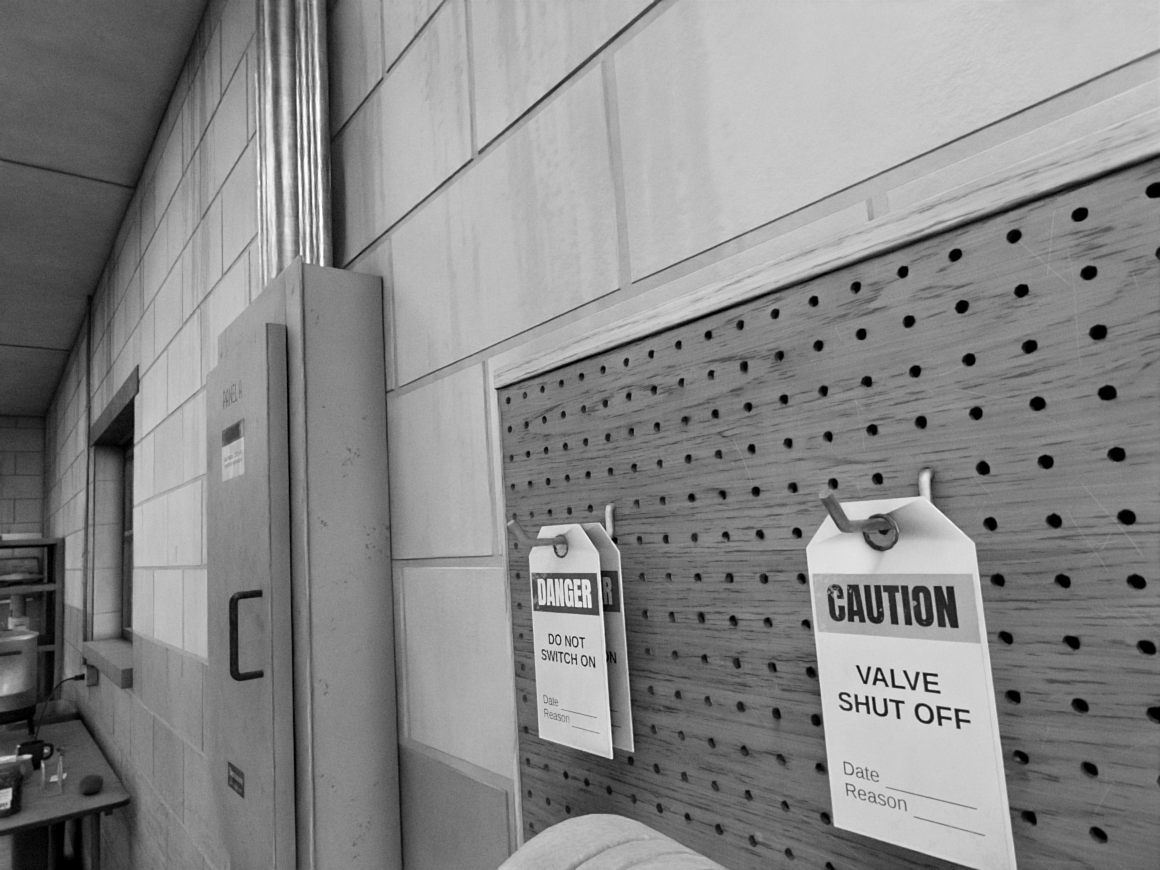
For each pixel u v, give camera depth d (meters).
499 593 0.686
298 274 0.838
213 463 1.026
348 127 1.009
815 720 0.400
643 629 0.501
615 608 0.476
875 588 0.318
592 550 0.468
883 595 0.316
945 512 0.345
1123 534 0.291
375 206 0.931
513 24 0.690
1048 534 0.311
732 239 0.482
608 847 0.155
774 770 0.416
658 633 0.489
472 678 0.721
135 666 2.316
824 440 0.396
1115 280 0.295
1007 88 0.352
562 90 0.632
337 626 0.817
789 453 0.413
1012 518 0.322
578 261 0.606
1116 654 0.292
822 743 0.392
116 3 1.706
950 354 0.345
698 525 0.464
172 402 1.940
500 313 0.698
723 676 0.446
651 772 0.492
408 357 0.850
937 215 0.348
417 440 0.825
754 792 0.426
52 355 4.516
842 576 0.331
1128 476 0.290
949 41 0.374
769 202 0.458
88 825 3.199
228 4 1.567
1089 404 0.301
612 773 0.522
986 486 0.331
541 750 0.588
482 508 0.715
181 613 1.789
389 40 0.910
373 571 0.852
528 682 0.604
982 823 0.282
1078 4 0.329
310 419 0.829
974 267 0.337
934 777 0.297
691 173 0.511
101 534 3.364
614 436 0.528
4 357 4.492
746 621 0.433
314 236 0.926
